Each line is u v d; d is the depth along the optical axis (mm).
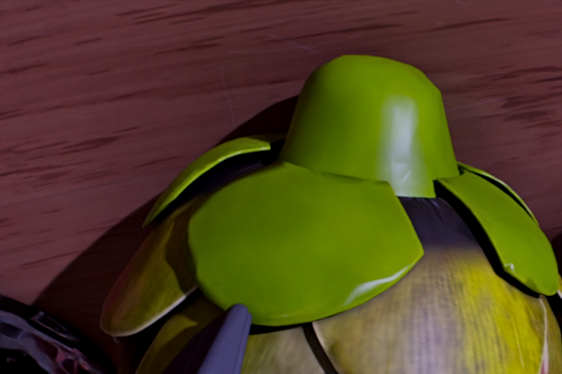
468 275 131
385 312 122
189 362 107
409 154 140
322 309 117
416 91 144
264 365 119
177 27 147
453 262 130
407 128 141
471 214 150
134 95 155
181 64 153
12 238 172
